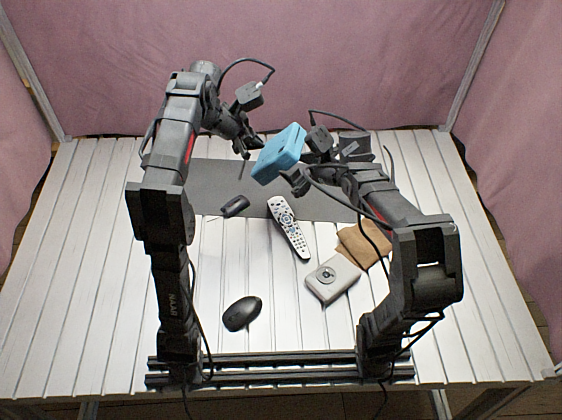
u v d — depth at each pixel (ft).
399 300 2.013
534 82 3.340
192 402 5.602
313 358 3.076
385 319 2.396
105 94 4.314
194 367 2.894
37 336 3.270
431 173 4.292
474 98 4.208
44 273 3.613
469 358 3.143
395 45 3.971
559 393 5.647
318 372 3.025
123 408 5.567
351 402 5.585
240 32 3.848
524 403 5.571
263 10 3.712
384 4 3.679
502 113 3.760
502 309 3.417
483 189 4.041
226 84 4.277
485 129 4.010
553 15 3.087
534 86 3.338
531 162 3.359
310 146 2.892
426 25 3.874
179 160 2.176
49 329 3.304
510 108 3.658
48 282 3.559
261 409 5.541
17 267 3.652
